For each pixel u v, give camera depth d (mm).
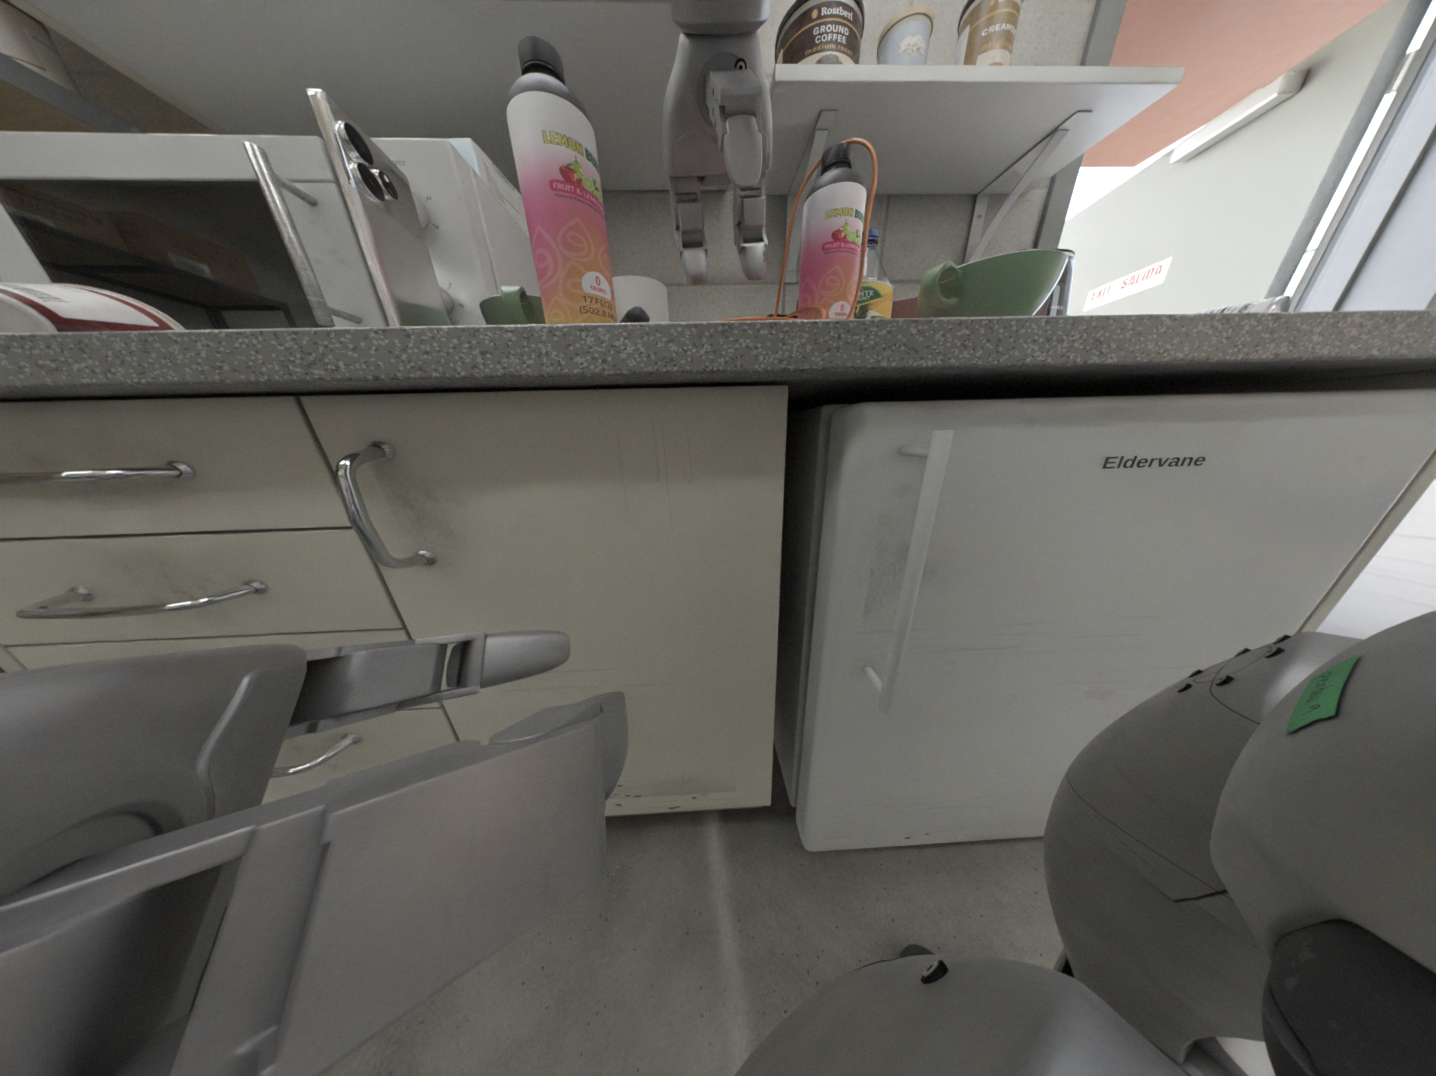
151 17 362
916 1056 57
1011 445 267
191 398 248
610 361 215
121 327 279
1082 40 590
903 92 456
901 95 460
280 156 305
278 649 72
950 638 339
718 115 210
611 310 250
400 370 212
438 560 305
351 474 237
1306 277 911
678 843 520
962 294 258
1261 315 221
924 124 505
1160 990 172
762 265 314
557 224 216
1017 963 69
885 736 390
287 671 70
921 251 695
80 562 291
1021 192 596
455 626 332
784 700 539
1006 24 470
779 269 696
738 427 272
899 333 216
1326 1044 51
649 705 383
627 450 275
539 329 207
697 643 352
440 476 277
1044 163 587
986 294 251
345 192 198
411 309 238
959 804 447
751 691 381
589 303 235
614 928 432
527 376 217
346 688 88
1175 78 452
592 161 218
